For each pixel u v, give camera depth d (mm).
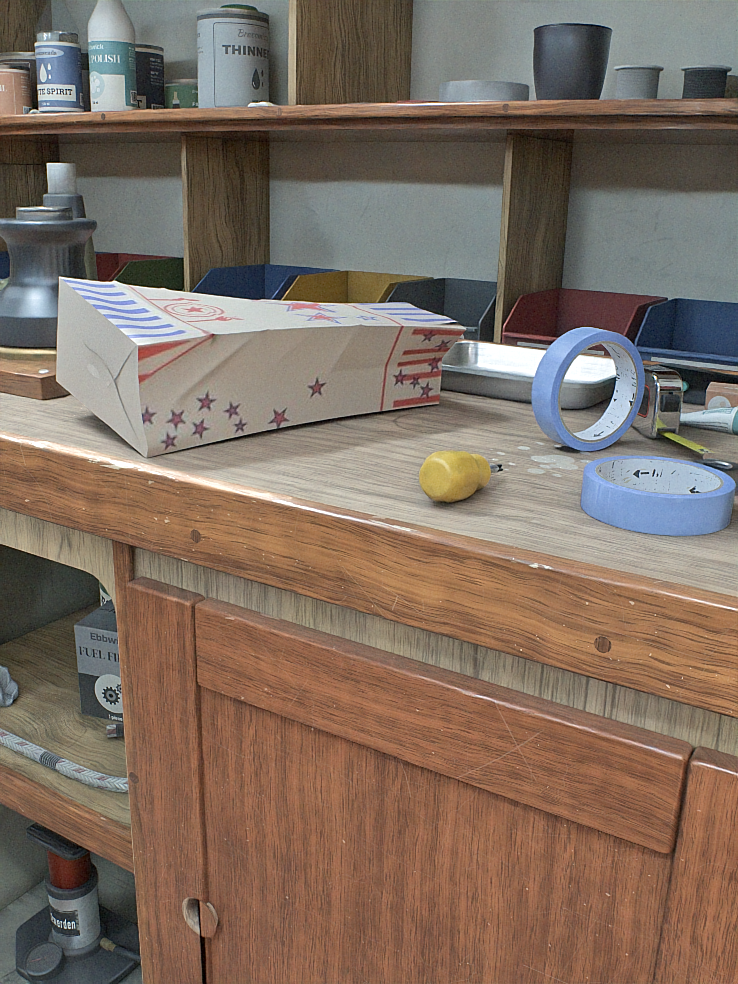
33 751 965
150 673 670
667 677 463
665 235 1198
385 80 1270
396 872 603
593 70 1002
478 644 518
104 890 1333
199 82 1206
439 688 541
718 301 1154
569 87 1006
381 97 1269
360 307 852
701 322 1169
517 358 1066
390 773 584
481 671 543
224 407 739
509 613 501
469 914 580
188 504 604
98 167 1667
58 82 1363
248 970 708
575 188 1242
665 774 480
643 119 913
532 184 1143
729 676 446
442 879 584
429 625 530
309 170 1445
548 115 933
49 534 717
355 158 1399
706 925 489
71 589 1297
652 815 490
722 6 1097
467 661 547
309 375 779
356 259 1442
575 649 486
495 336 1149
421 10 1289
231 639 619
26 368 913
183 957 737
